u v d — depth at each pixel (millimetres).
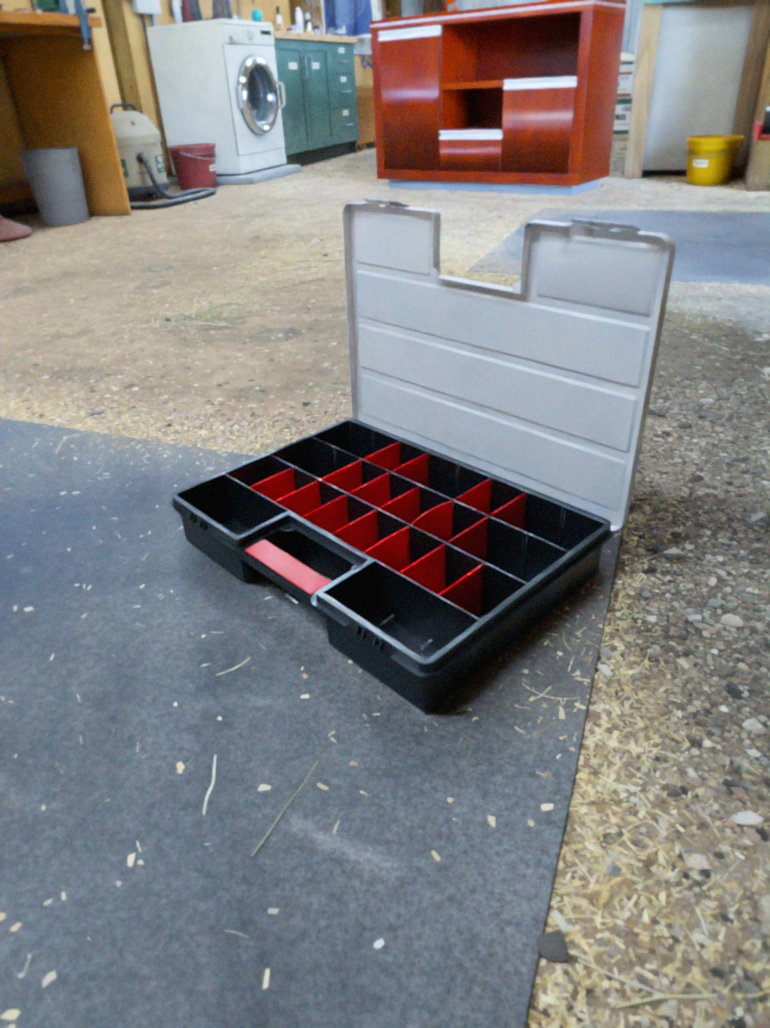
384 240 905
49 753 635
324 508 851
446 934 483
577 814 561
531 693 669
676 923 483
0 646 764
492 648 692
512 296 796
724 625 741
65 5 3027
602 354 738
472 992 450
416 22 3391
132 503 1019
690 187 3445
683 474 1020
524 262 759
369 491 898
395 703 667
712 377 1328
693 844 532
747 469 1022
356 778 596
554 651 715
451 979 458
